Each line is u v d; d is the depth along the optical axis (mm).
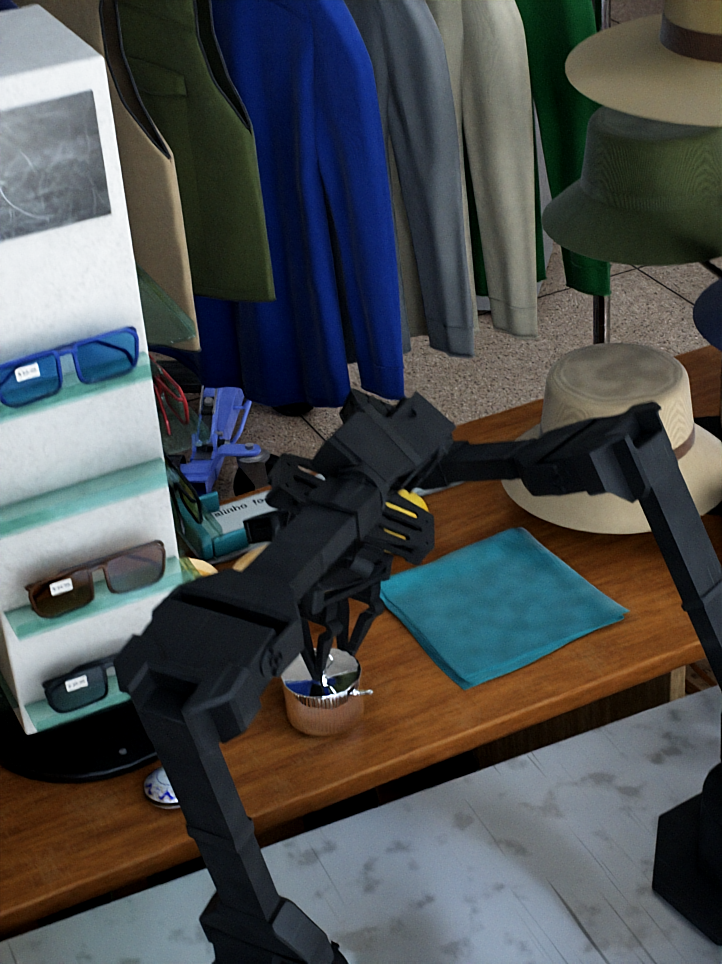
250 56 2303
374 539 1506
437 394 3895
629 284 4287
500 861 1634
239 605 1234
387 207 2299
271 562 1279
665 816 1656
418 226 2404
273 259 2457
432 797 1713
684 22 1843
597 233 2078
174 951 1568
